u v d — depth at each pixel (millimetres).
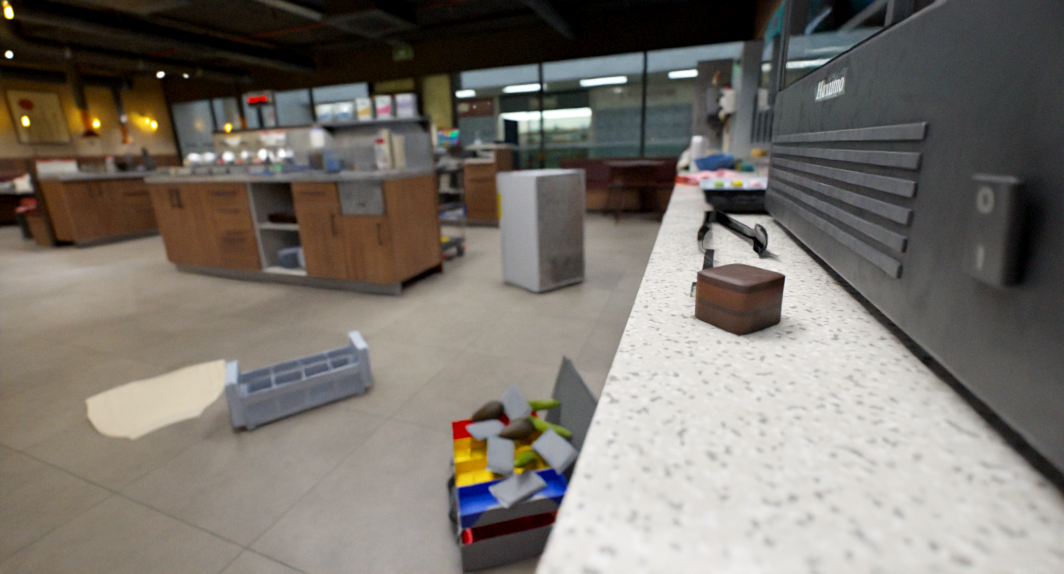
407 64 7872
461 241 4226
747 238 572
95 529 1225
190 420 1724
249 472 1427
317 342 2407
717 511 150
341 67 8396
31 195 5801
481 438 1239
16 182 5552
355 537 1170
